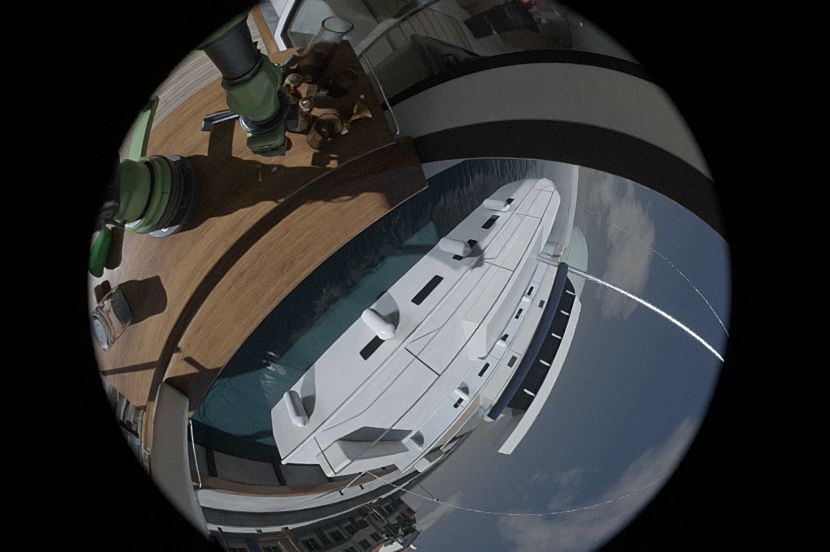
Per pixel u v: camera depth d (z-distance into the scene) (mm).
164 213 88
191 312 260
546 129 255
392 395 2466
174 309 189
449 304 2570
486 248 2782
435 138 505
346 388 1982
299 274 490
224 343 356
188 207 154
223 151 181
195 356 276
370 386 2028
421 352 2532
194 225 197
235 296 363
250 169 251
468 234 3280
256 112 81
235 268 345
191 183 139
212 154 163
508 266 3484
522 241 3822
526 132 301
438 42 299
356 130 376
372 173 524
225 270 324
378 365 2078
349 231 555
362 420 2201
